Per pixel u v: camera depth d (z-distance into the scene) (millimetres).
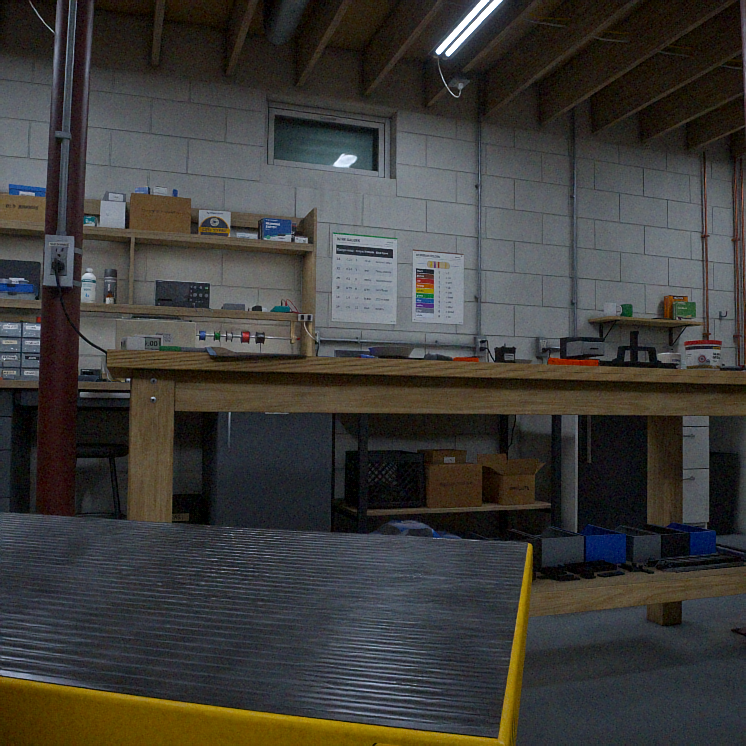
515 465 3934
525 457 4524
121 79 3892
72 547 668
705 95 4416
